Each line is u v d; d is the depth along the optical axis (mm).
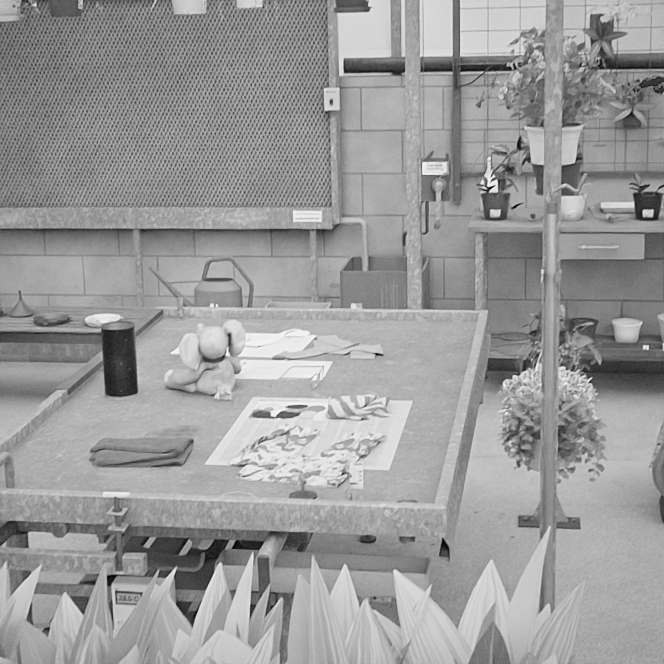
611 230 6166
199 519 3195
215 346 4044
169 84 6853
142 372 4370
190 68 6819
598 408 6362
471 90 6716
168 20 6785
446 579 4601
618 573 4610
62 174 7052
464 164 6802
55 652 1934
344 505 3128
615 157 6675
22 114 7014
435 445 3612
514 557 4760
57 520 3255
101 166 7005
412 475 3399
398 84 6767
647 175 6669
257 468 3459
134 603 3431
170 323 4992
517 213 6567
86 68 6901
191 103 6857
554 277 3232
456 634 1873
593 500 5254
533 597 1810
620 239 6179
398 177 6870
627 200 6711
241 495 3298
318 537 4978
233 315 5037
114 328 4143
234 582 3282
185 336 4036
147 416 3923
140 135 6936
